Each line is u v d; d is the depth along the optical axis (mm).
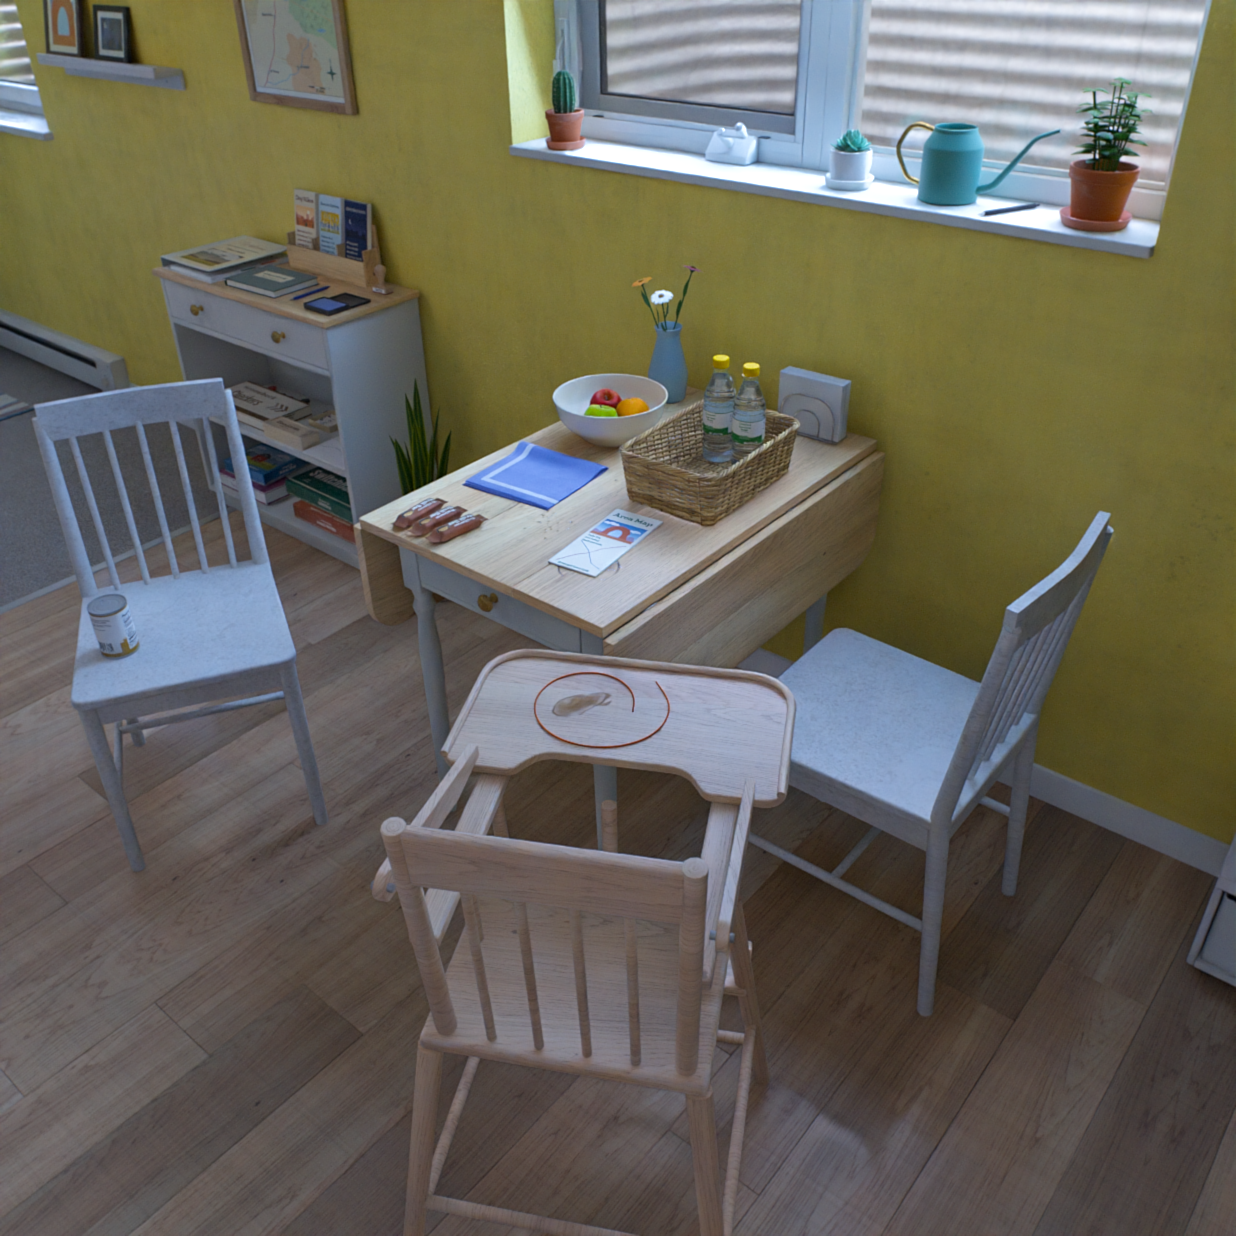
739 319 2502
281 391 3736
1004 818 2479
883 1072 1958
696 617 1977
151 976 2160
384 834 1162
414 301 3153
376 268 3079
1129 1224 1726
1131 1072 1947
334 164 3156
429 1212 1765
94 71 3710
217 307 3252
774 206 2324
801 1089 1934
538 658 1726
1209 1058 1966
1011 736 2008
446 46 2705
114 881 2369
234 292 3155
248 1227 1749
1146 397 2008
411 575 2182
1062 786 2473
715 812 1458
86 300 4485
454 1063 1989
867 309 2289
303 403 3539
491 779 1520
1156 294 1922
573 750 1543
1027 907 2264
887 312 2263
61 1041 2039
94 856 2432
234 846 2450
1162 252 1888
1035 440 2178
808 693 2125
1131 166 1963
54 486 2351
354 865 2397
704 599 1978
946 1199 1767
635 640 1844
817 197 2235
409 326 3170
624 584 1904
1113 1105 1895
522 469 2272
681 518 2096
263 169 3375
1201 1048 1983
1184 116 1923
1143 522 2110
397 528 2084
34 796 2596
